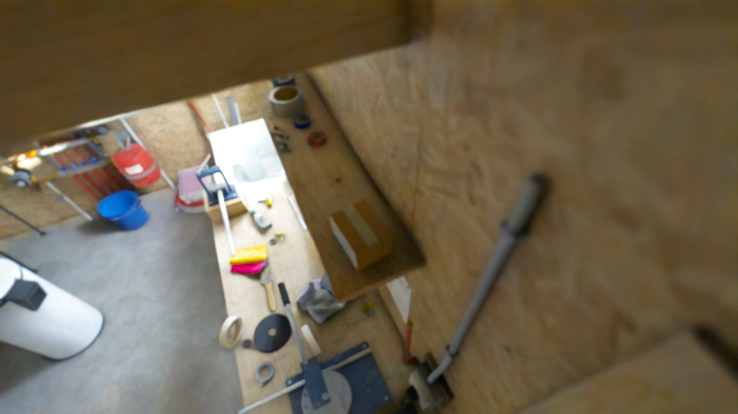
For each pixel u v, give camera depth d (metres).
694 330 0.214
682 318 0.226
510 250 0.379
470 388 0.707
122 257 2.599
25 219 2.720
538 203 0.316
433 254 0.628
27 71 0.293
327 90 0.957
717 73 0.165
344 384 1.126
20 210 2.652
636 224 0.233
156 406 1.934
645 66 0.193
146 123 2.587
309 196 0.808
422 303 0.821
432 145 0.475
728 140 0.170
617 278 0.263
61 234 2.766
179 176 2.894
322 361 1.210
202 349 2.131
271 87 1.131
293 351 1.236
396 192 0.702
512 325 0.445
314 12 0.357
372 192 0.809
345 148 0.916
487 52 0.308
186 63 0.340
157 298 2.367
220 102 2.713
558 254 0.315
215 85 0.368
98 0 0.280
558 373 0.385
